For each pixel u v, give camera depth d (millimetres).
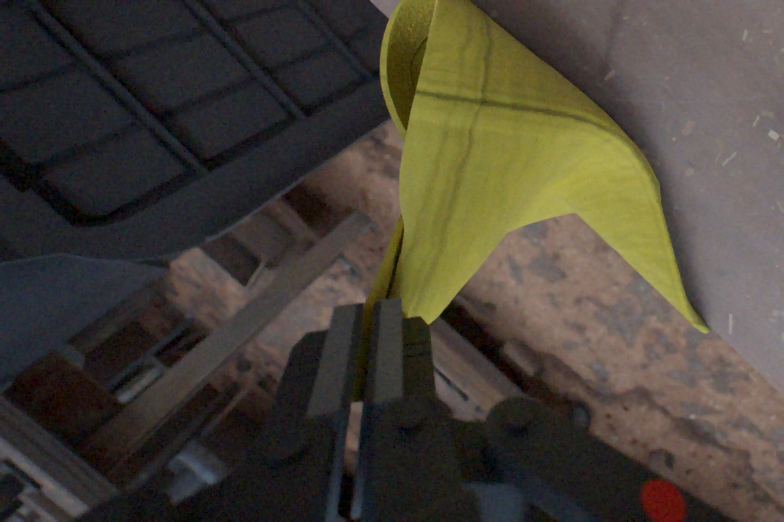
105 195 465
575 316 1391
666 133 156
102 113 496
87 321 713
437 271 118
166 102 543
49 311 503
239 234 1275
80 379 905
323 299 1852
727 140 150
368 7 848
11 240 398
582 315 1379
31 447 768
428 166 118
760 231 161
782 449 1343
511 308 1477
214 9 638
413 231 117
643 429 1499
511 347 1552
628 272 1243
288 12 717
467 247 120
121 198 473
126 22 555
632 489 66
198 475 2058
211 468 2056
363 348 101
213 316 2287
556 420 77
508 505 70
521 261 1365
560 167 144
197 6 614
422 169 119
